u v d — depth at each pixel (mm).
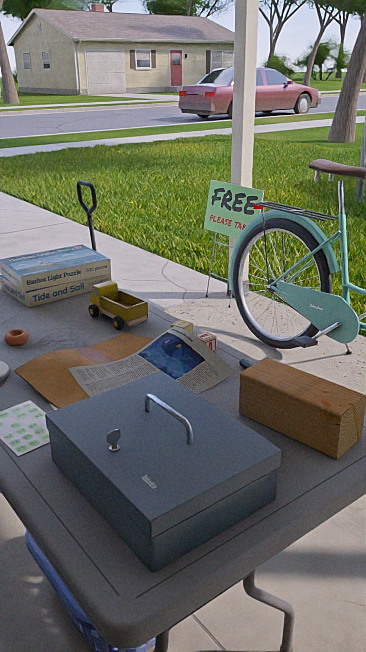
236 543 775
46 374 1164
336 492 866
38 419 1052
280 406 982
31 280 1533
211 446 822
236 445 824
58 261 1630
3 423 1042
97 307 1468
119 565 743
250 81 3076
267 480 816
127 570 735
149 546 712
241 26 2964
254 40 3002
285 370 1030
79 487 865
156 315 1493
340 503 871
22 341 1337
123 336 1367
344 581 1610
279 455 814
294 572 1640
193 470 774
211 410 909
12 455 957
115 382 1168
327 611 1522
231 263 3106
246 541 778
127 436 847
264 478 810
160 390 967
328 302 2557
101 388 1145
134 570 735
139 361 1241
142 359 1244
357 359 2826
